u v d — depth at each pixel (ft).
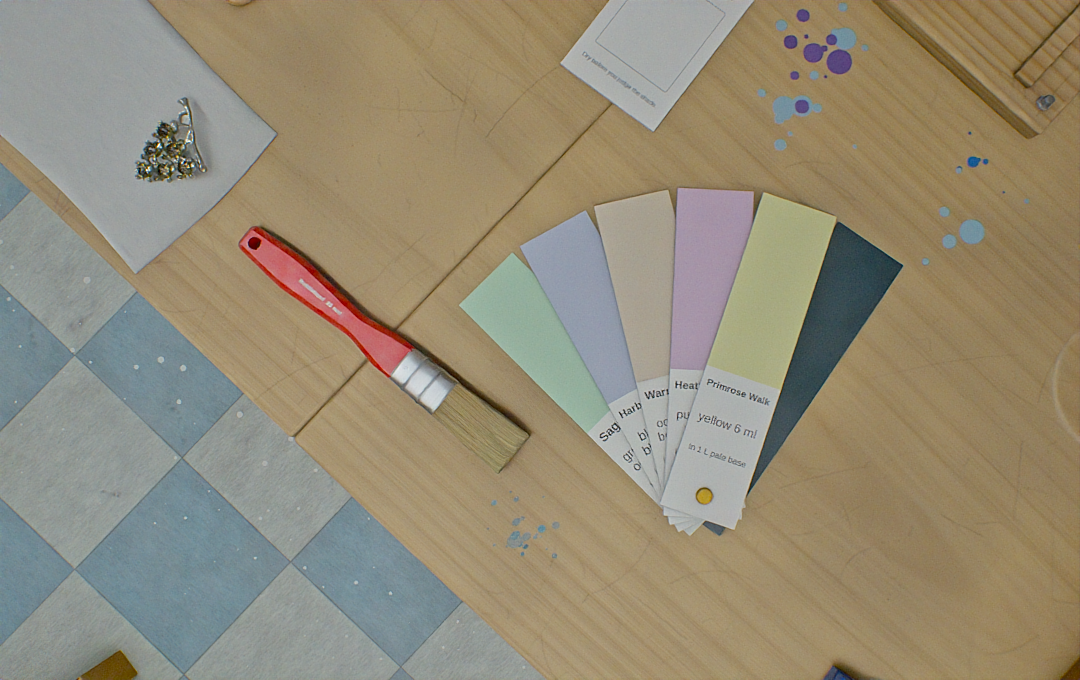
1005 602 1.275
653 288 1.277
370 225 1.306
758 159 1.313
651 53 1.315
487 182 1.310
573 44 1.323
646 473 1.264
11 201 4.288
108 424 4.223
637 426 1.269
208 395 4.233
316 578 4.181
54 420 4.224
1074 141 1.316
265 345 1.295
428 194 1.309
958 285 1.302
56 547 4.188
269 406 1.290
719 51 1.323
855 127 1.316
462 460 1.286
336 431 1.288
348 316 1.259
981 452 1.288
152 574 4.181
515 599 1.274
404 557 4.188
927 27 1.286
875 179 1.312
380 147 1.313
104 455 4.214
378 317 1.298
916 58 1.323
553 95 1.319
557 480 1.284
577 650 1.270
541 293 1.293
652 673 1.268
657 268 1.279
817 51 1.320
